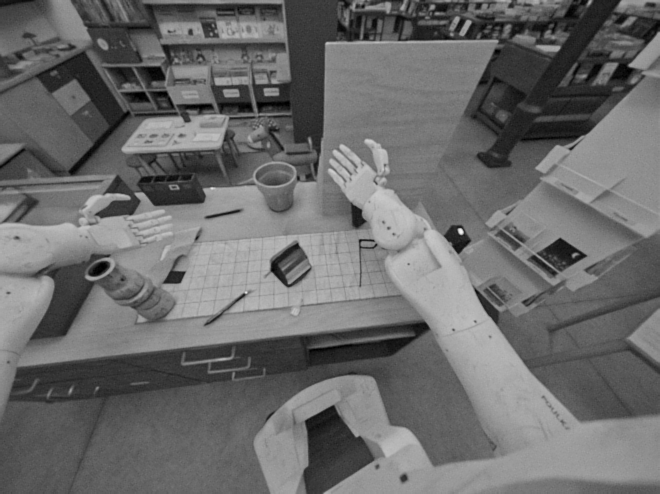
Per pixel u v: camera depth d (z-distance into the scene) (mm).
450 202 2208
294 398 953
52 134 2202
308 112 2187
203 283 618
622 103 594
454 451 1094
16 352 288
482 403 268
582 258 776
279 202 747
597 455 65
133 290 455
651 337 736
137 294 470
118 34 2610
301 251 617
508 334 1437
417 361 1336
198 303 583
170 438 1112
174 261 656
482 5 5034
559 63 1865
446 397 1228
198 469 1047
